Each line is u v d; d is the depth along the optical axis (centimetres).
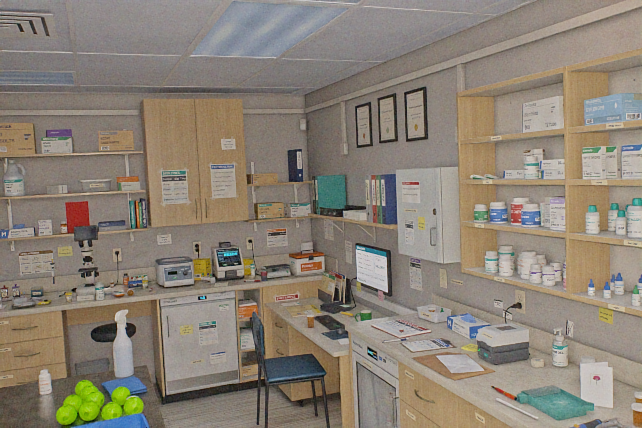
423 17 290.1
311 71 432.9
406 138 380.7
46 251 481.0
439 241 304.8
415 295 386.8
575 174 228.4
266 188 546.7
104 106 491.8
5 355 418.4
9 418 229.1
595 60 211.4
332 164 504.0
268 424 423.0
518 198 265.4
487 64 301.9
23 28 270.0
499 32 291.5
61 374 432.5
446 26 308.6
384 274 404.0
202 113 489.1
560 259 262.5
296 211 535.0
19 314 418.1
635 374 227.6
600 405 212.1
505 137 259.8
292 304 474.2
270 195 548.4
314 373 387.2
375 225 374.4
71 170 485.0
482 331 269.5
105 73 403.0
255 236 545.1
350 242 479.1
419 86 364.6
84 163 488.4
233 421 430.8
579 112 227.6
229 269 499.6
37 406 240.1
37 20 259.3
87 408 221.0
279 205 529.8
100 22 272.4
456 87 328.4
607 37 231.9
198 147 489.3
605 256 236.2
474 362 262.1
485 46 302.4
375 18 287.8
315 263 507.3
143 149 502.6
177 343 463.1
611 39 230.2
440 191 302.1
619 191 230.6
